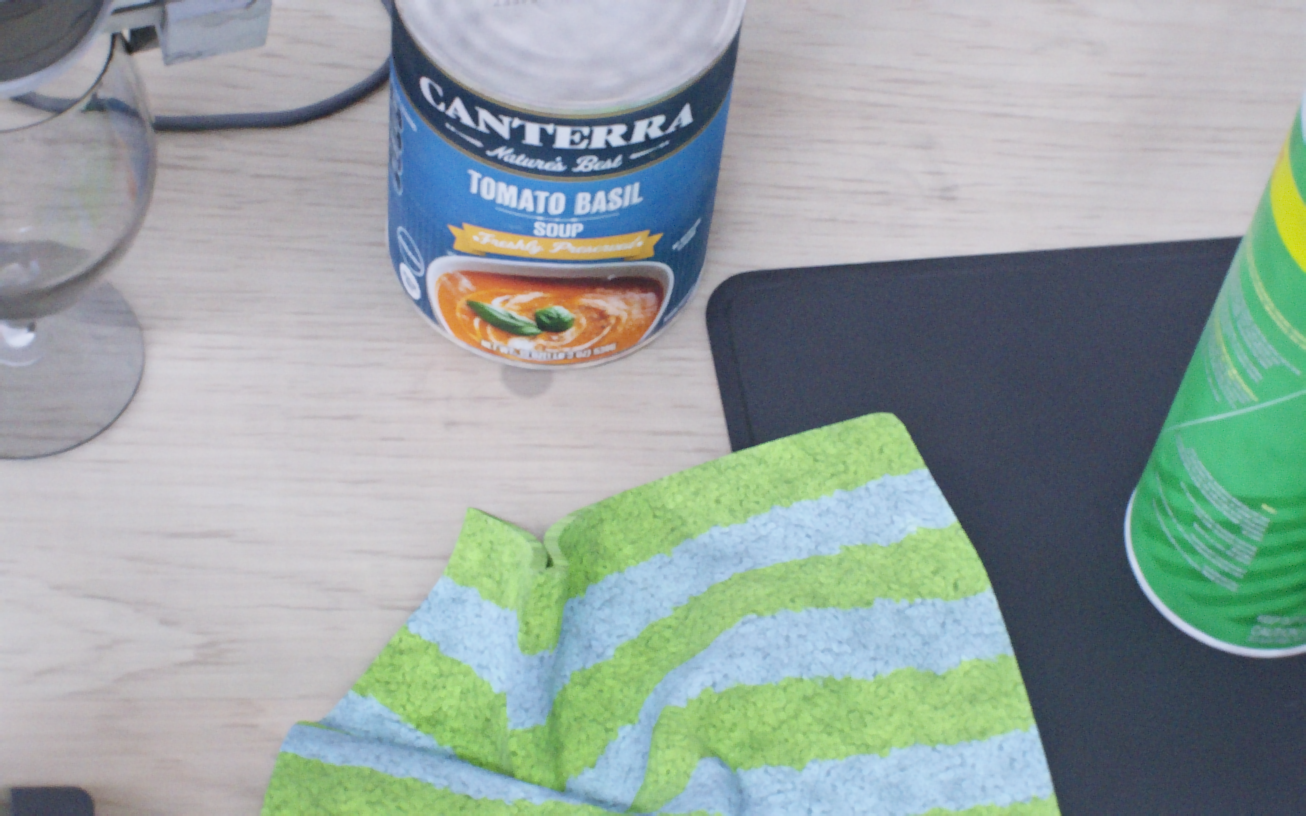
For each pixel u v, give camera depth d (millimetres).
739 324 895
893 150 936
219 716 817
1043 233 925
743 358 889
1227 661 853
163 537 843
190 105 920
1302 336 749
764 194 923
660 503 858
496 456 867
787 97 942
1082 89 955
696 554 850
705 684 810
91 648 824
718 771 788
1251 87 962
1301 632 845
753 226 916
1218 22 975
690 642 830
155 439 859
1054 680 844
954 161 936
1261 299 757
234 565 841
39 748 807
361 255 898
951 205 927
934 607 844
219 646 828
